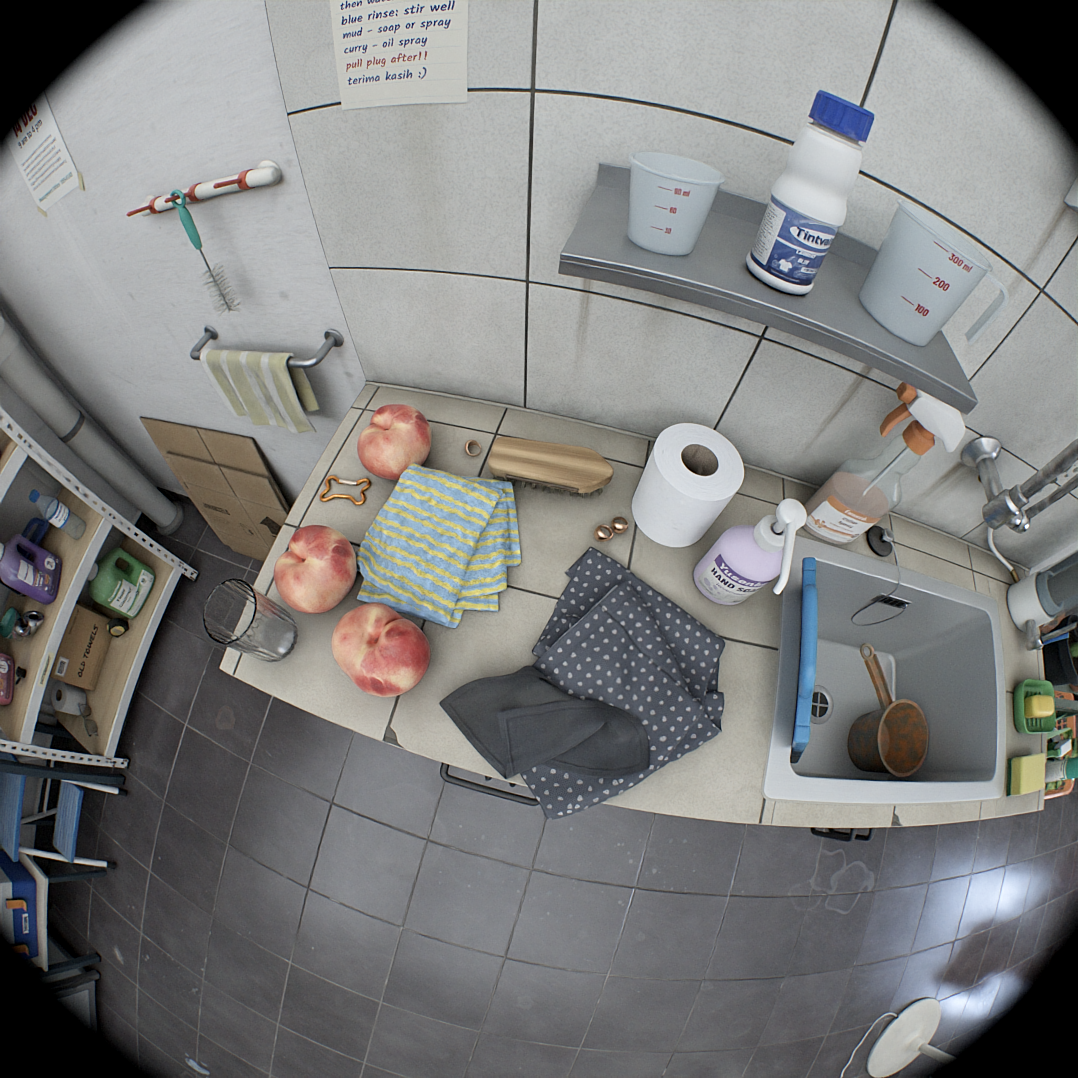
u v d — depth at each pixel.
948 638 0.554
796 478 0.557
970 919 0.750
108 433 1.089
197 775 1.037
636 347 0.454
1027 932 0.606
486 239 0.376
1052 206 0.124
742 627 0.465
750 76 0.180
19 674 0.632
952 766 0.449
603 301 0.413
